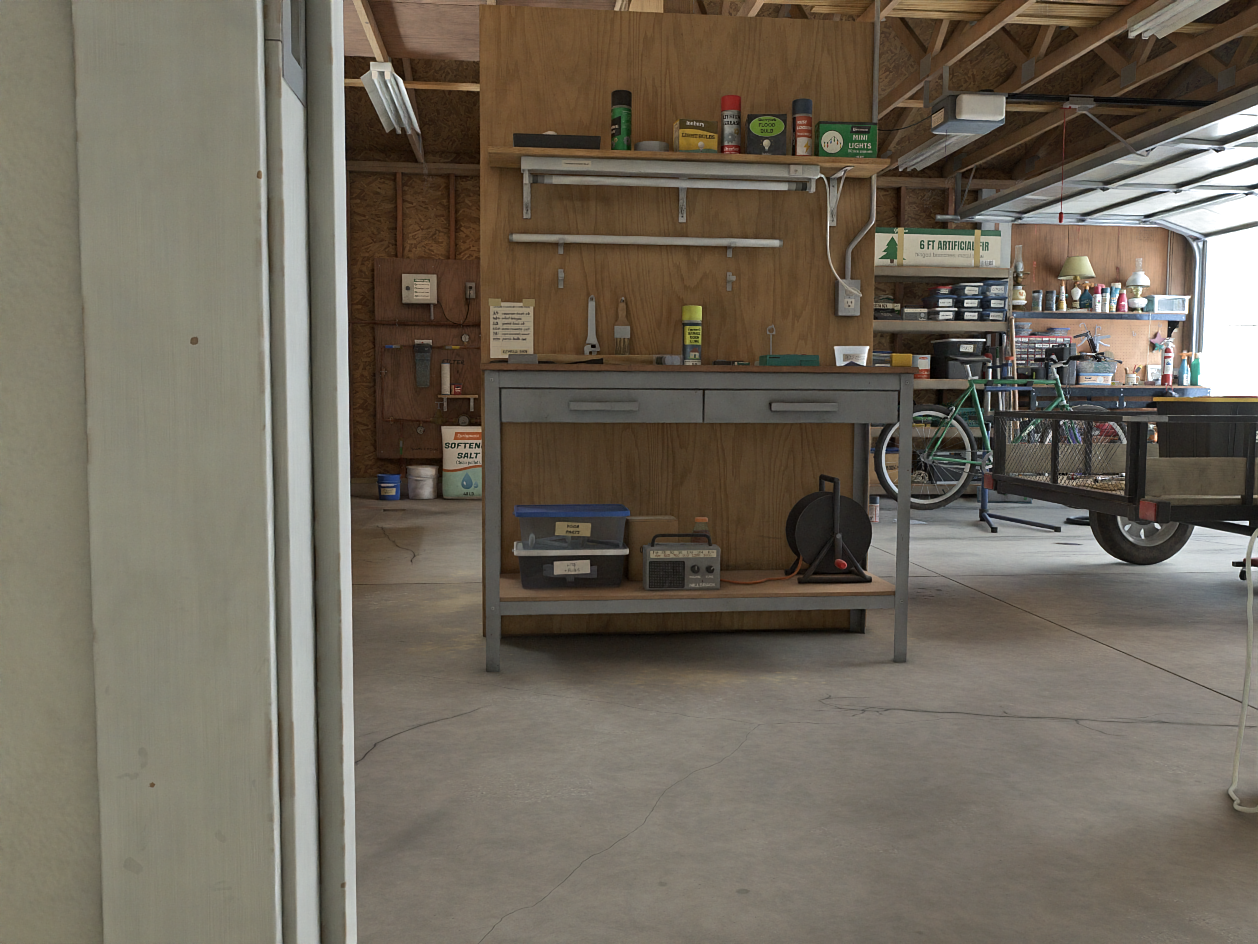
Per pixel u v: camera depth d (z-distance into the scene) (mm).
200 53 407
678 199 3478
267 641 427
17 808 434
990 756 2392
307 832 471
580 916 1649
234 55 408
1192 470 3863
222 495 420
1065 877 1792
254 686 428
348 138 8082
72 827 438
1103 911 1674
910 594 4336
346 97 7570
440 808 2074
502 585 3275
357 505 7642
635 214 3466
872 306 3579
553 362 3209
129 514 417
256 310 417
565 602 3104
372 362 8368
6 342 420
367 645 3409
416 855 1863
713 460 3558
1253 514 3913
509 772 2274
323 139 475
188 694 425
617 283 3477
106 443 414
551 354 3319
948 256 8293
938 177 8764
